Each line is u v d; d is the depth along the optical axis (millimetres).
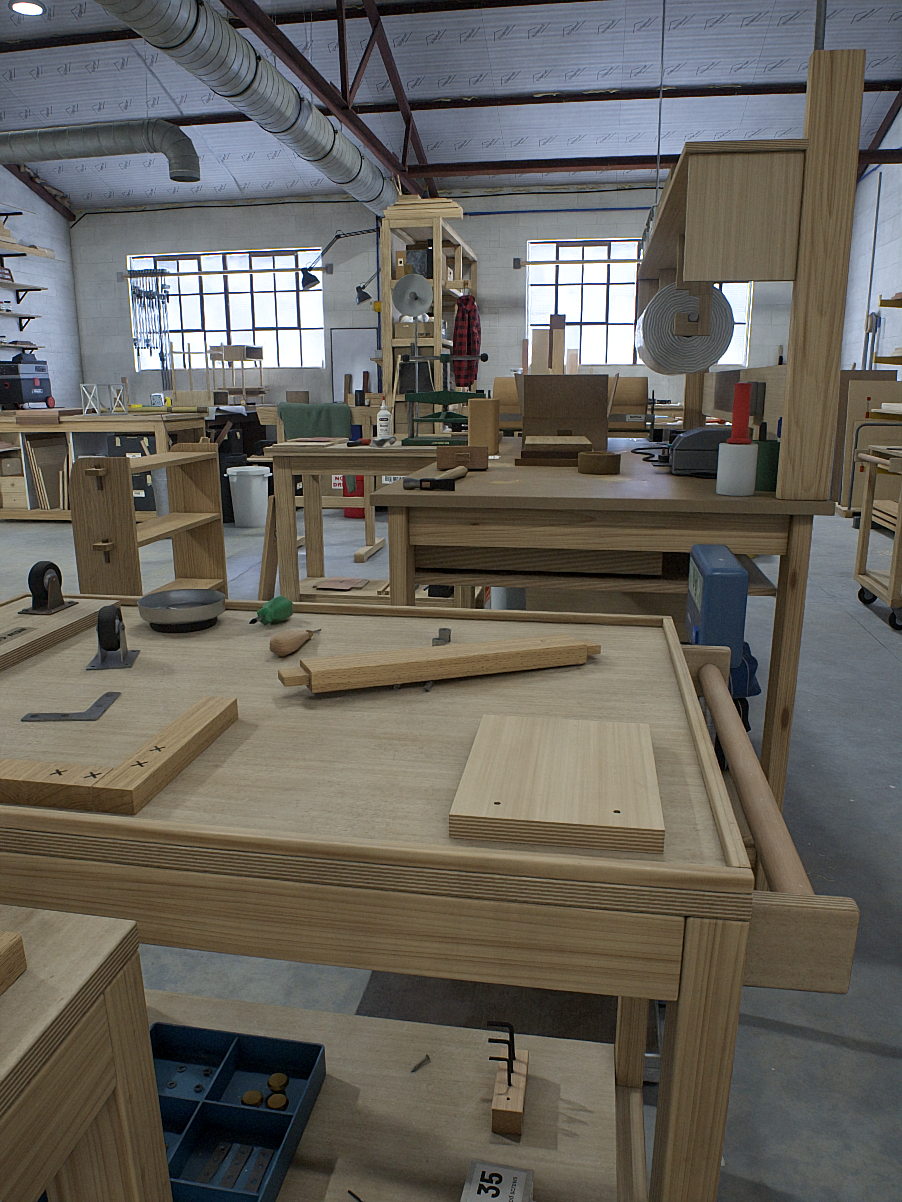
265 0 6984
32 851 582
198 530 3434
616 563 1831
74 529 2784
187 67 4972
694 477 2022
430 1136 1088
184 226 10512
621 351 10143
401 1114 1122
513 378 3396
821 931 522
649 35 7203
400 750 709
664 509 1645
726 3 6774
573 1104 1136
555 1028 1409
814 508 1599
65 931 471
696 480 1959
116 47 7614
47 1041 400
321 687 811
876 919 1816
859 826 2207
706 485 1861
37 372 9622
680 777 657
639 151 8943
